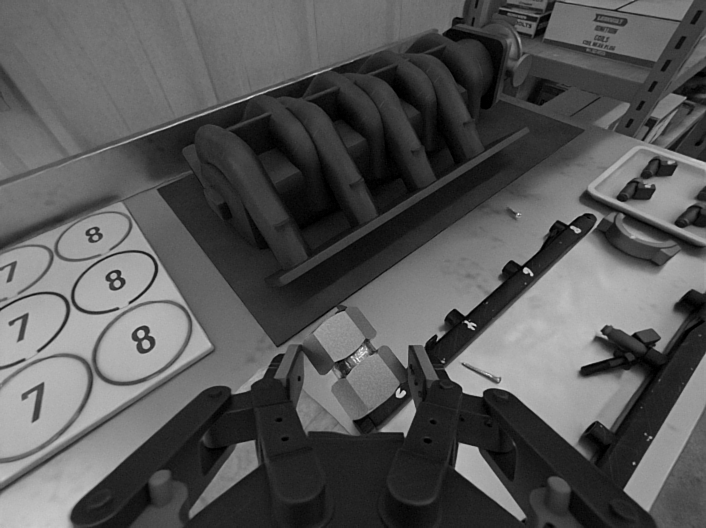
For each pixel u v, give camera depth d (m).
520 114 0.691
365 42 0.739
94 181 0.529
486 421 0.120
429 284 0.428
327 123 0.408
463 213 0.505
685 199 0.503
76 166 0.502
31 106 0.450
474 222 0.497
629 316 0.385
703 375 0.338
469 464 0.298
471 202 0.521
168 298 0.418
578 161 0.583
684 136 1.557
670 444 0.301
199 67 0.548
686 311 0.386
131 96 0.528
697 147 1.851
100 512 0.078
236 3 0.545
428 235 0.479
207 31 0.542
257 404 0.120
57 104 0.477
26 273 0.457
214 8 0.530
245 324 0.402
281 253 0.387
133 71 0.512
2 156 0.472
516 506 0.277
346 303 0.415
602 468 0.273
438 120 0.524
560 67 0.766
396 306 0.409
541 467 0.095
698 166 0.532
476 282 0.426
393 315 0.401
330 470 0.091
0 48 0.403
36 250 0.486
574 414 0.321
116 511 0.079
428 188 0.447
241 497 0.083
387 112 0.452
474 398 0.131
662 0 0.730
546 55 0.788
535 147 0.610
